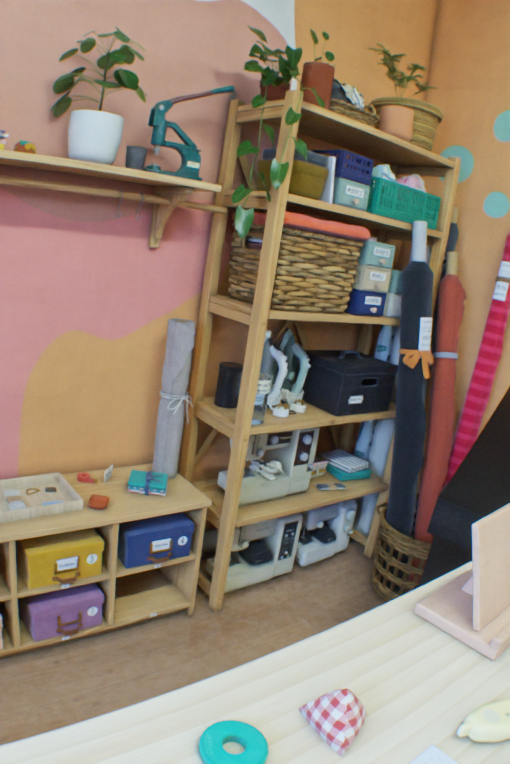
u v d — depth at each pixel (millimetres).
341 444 2625
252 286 1821
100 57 1448
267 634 1893
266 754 421
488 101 2109
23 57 1373
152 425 2013
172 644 1768
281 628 1936
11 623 1520
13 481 1655
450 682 543
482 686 538
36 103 1441
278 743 444
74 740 411
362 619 641
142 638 1771
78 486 1758
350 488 2314
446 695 523
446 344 2137
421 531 2174
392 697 515
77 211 1619
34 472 1781
